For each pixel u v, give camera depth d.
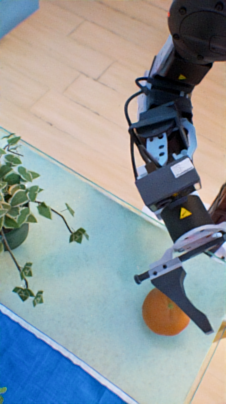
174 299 0.411
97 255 0.535
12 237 0.473
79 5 2.251
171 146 0.514
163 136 0.488
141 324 0.493
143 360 0.472
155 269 0.434
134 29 2.179
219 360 1.331
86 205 0.573
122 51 2.081
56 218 0.559
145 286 0.518
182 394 0.456
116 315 0.497
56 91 1.900
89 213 0.567
